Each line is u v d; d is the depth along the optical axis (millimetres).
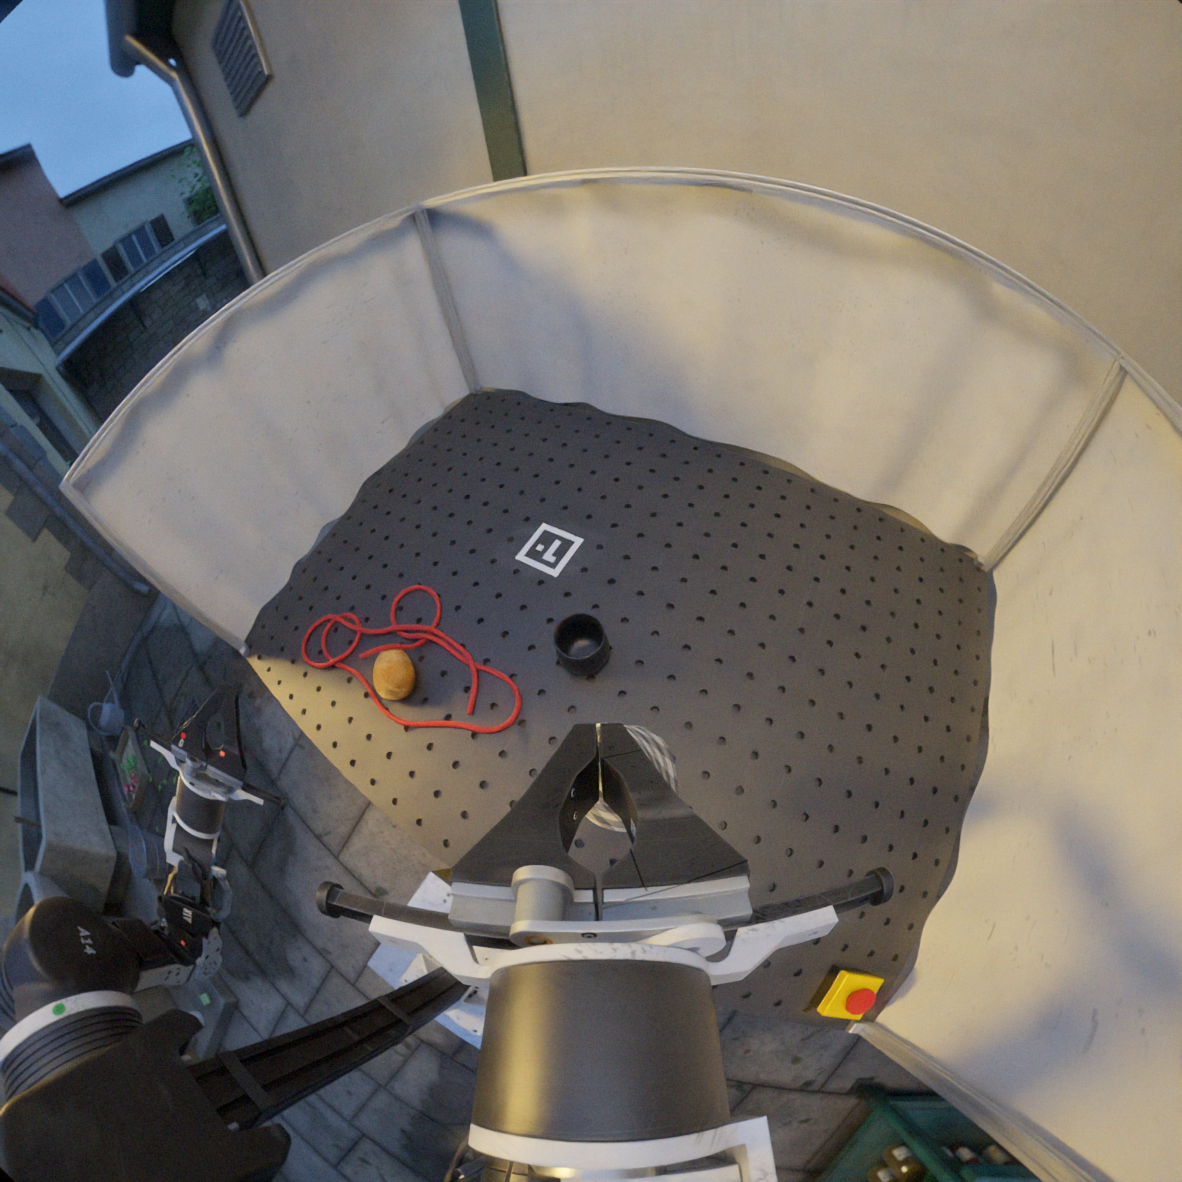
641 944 69
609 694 596
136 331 2832
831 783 492
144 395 322
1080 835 166
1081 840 161
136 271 2087
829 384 612
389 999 325
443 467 890
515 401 999
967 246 245
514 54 243
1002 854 290
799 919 84
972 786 980
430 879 671
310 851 1082
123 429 308
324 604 728
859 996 265
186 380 390
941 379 460
